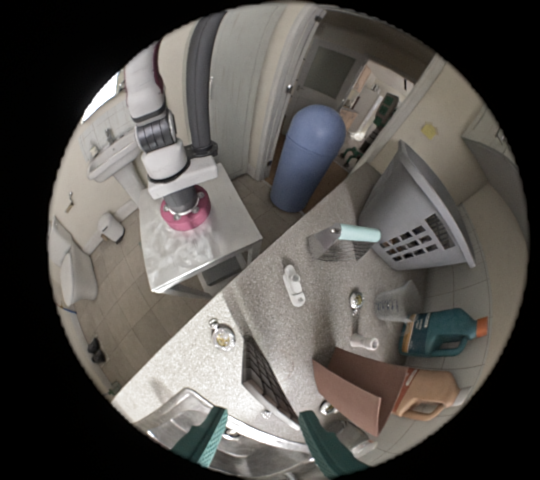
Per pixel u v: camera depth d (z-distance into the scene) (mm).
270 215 1474
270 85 720
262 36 304
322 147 857
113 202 738
